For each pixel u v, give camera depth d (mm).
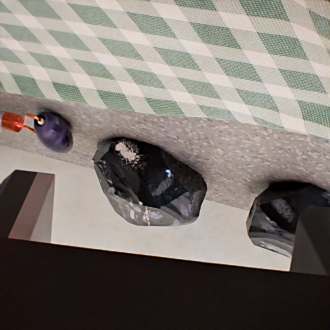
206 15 338
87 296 81
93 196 713
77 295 81
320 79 356
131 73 431
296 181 528
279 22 321
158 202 551
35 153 712
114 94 462
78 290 82
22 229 123
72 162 695
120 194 570
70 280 83
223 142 506
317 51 329
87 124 572
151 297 82
